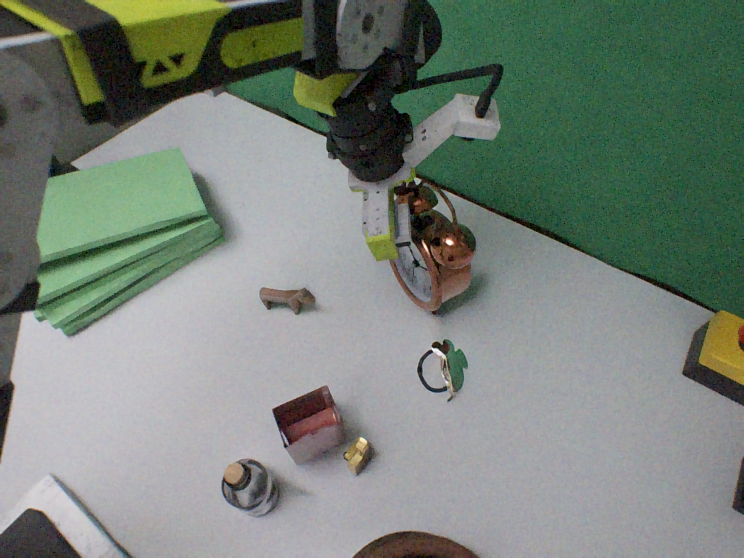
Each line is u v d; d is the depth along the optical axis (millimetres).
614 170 507
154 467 444
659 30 396
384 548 250
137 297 569
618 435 457
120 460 449
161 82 187
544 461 443
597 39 429
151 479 438
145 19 171
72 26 154
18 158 160
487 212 651
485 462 443
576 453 447
